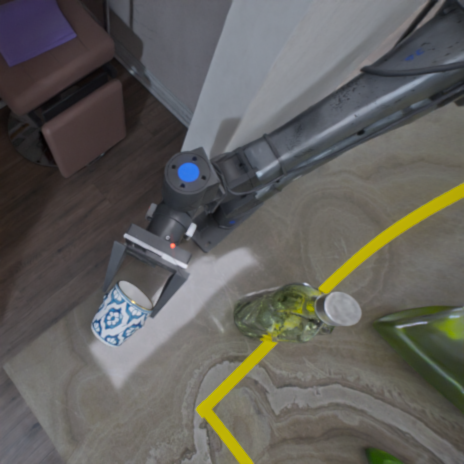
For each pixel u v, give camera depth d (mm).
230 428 548
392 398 573
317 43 564
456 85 374
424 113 406
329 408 563
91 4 1815
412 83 340
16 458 1288
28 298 1470
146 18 1517
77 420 547
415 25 371
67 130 1268
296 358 583
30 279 1496
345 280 628
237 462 535
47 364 572
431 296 624
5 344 1410
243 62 530
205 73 1427
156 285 617
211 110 665
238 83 564
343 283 626
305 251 644
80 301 1471
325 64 736
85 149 1431
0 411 1333
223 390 565
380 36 935
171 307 605
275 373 575
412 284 629
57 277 1501
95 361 575
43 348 579
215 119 673
